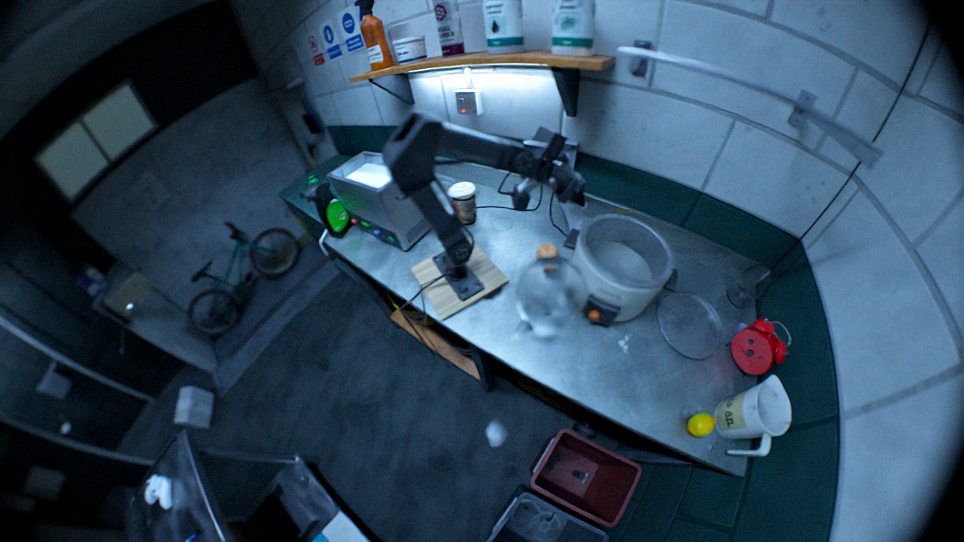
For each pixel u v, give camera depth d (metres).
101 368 0.796
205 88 1.130
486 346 0.567
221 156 1.490
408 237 0.777
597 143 0.617
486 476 0.995
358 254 0.837
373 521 0.862
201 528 0.269
